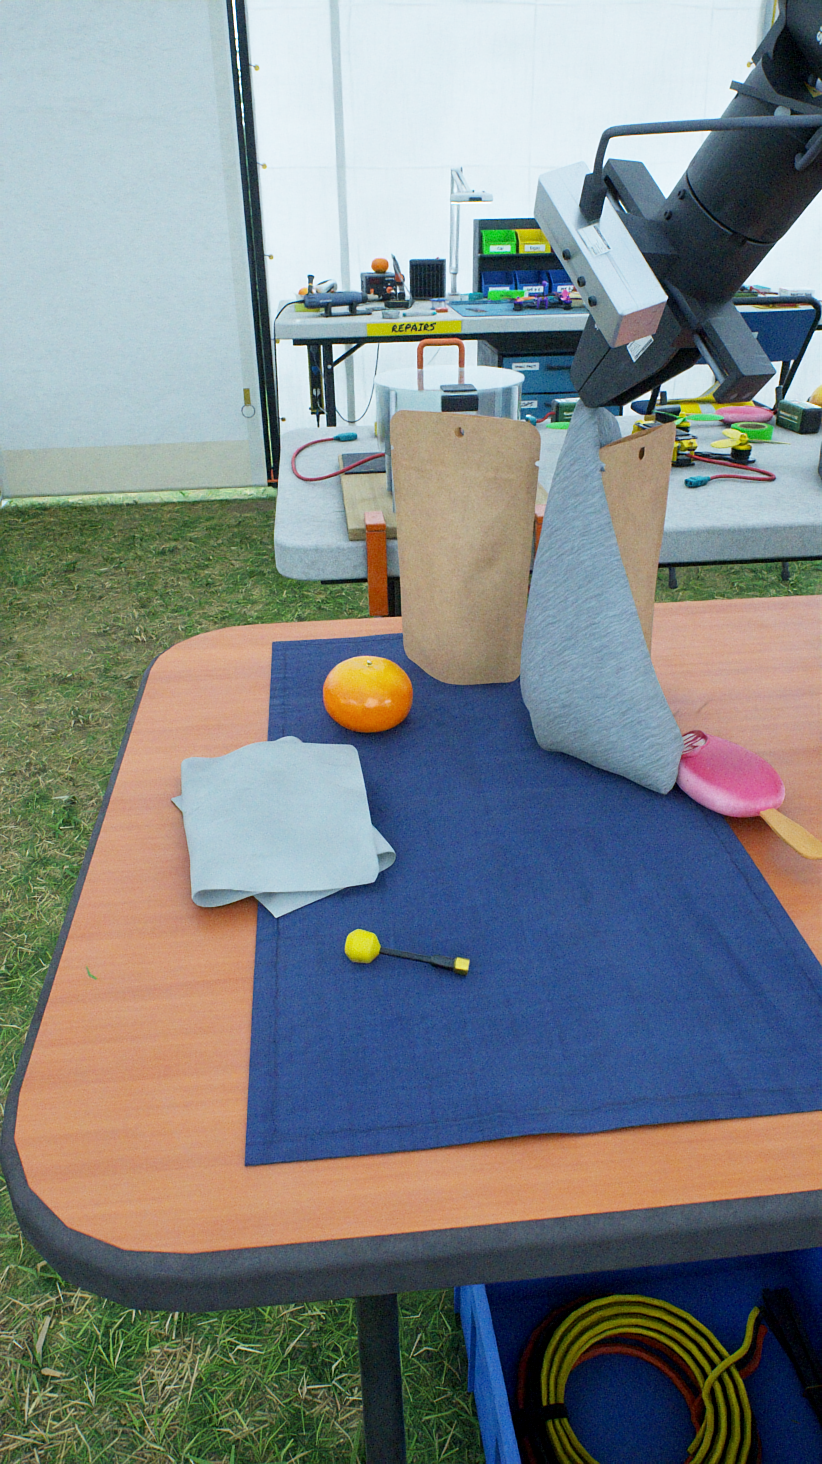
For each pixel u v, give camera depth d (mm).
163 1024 451
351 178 3379
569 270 463
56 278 3448
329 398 3055
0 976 1523
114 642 2653
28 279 3440
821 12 377
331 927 507
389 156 3357
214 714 718
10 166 3263
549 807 598
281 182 3364
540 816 590
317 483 1279
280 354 3648
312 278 3126
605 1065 422
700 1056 426
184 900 530
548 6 3183
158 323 3554
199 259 3462
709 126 361
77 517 3633
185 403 3703
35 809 1938
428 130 3328
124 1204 370
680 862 550
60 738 2189
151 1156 389
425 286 3338
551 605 606
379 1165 384
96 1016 456
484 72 3256
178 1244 356
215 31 3131
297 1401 977
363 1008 456
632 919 507
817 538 1112
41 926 1626
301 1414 966
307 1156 386
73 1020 454
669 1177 376
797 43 404
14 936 1605
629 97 3331
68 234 3382
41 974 1526
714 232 449
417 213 3453
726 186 433
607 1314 985
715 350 493
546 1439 905
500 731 682
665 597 2869
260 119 3265
